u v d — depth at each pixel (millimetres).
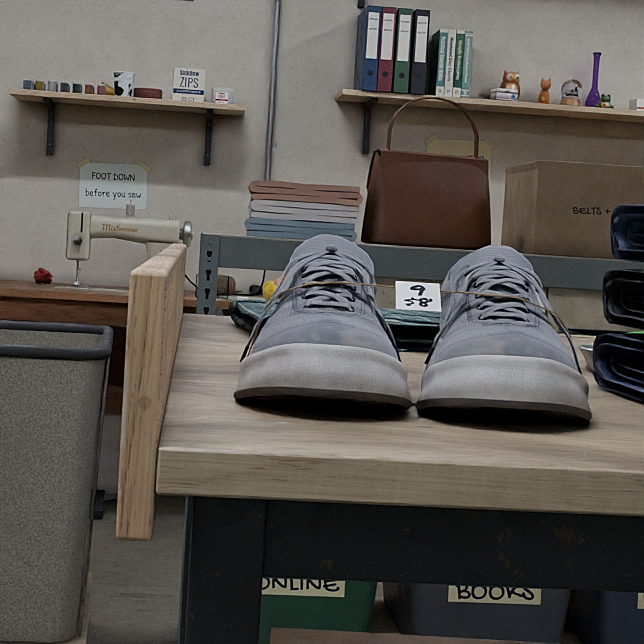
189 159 4986
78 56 4927
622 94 5110
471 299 965
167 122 4970
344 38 5006
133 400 706
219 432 772
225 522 744
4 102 4915
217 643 748
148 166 4975
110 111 4950
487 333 874
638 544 771
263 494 715
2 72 4907
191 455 710
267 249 2808
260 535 747
